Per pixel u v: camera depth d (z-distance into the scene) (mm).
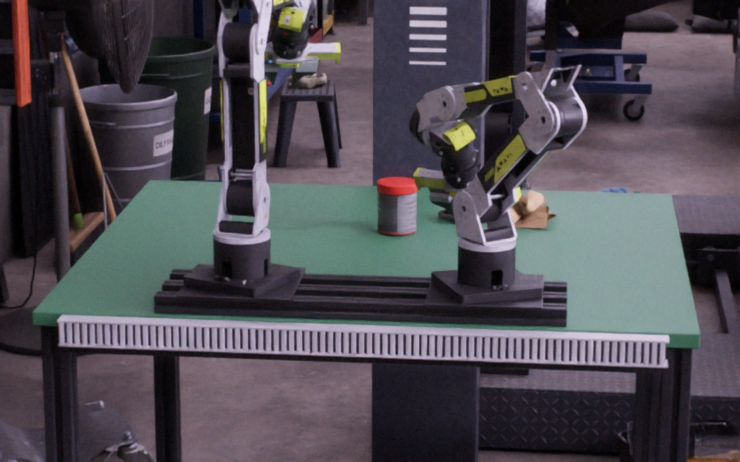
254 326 3116
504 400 4975
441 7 4048
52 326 3183
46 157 7030
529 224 3699
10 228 6758
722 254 6386
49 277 6532
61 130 5789
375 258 3492
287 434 5130
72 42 7185
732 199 6879
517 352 3082
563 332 3092
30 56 6869
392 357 3104
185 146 7578
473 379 4248
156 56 7414
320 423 5210
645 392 4029
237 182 3199
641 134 8758
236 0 3174
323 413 5284
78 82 7619
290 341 3115
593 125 8943
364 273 3400
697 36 11380
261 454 4992
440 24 4057
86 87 7746
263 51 3138
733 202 6837
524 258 3496
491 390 4973
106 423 4858
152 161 7155
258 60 3132
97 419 4885
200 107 7589
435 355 3101
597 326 3113
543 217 3697
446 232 3667
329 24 11212
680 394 3115
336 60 3496
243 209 3185
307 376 5575
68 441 3241
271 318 3148
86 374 5585
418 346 3097
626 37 11337
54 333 3206
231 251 3165
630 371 3113
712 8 8877
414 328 3109
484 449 5031
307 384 5509
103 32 5502
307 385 5501
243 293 3140
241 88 3178
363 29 11585
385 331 3094
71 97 7166
